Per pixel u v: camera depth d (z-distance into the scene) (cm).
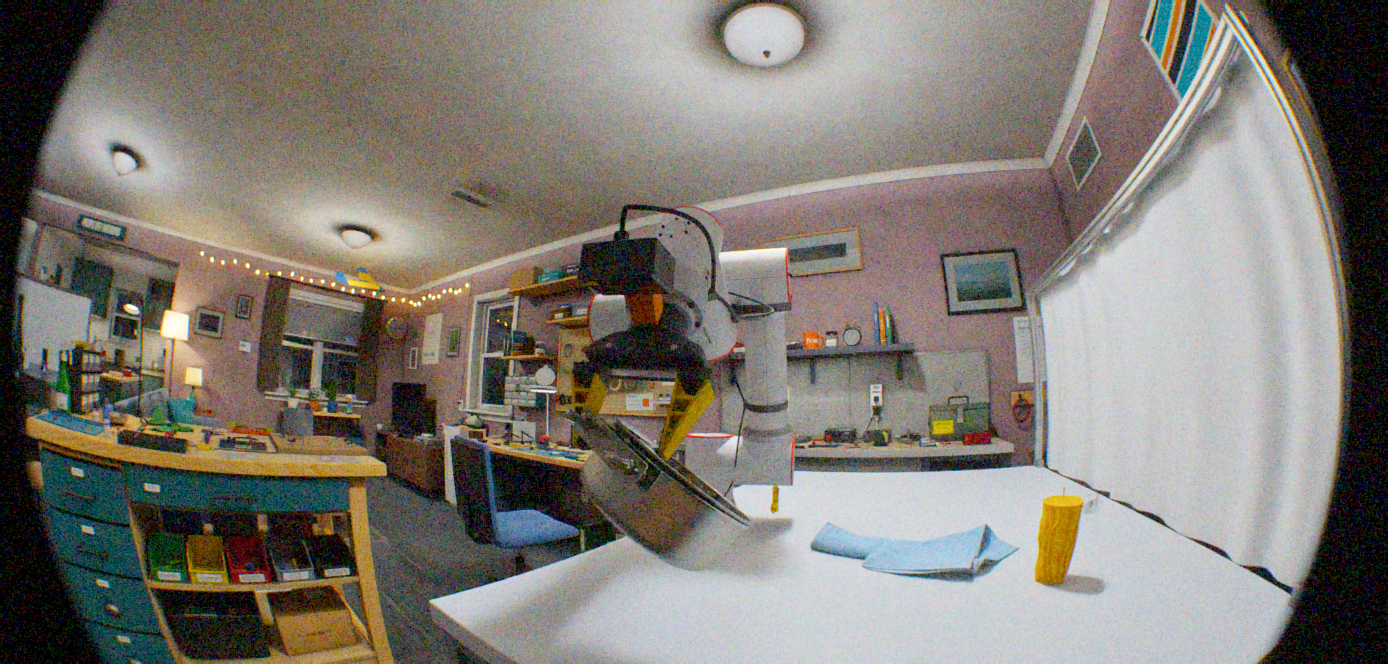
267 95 110.0
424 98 152.0
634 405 283.7
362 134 167.0
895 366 207.8
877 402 205.7
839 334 226.6
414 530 254.8
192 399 209.0
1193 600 13.0
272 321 314.3
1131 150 82.7
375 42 109.1
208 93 83.8
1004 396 175.8
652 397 277.6
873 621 41.2
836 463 169.6
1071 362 95.6
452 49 125.8
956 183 201.0
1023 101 132.4
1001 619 33.1
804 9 114.6
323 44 98.3
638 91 165.9
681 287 39.1
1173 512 32.8
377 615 92.5
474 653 37.5
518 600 47.3
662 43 136.6
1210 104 16.0
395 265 389.1
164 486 39.5
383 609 135.8
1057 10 75.7
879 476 141.2
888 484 125.5
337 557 98.2
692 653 37.7
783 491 126.7
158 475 38.4
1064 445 96.1
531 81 153.8
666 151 215.7
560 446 296.6
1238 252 18.4
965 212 197.3
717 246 46.3
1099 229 64.0
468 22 113.6
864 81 148.5
